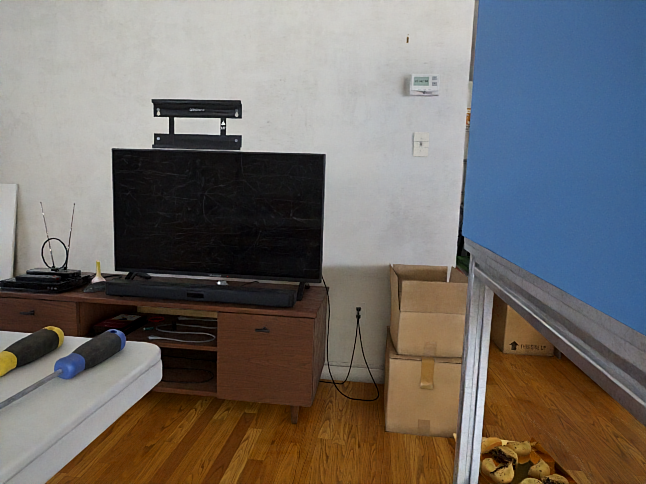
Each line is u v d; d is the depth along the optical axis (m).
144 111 2.130
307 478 1.427
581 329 0.345
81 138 2.184
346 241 2.090
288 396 1.674
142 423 1.717
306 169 1.797
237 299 1.679
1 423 0.412
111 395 0.488
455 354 1.693
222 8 2.028
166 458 1.505
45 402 0.453
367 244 2.080
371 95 1.997
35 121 2.202
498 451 1.583
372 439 1.662
